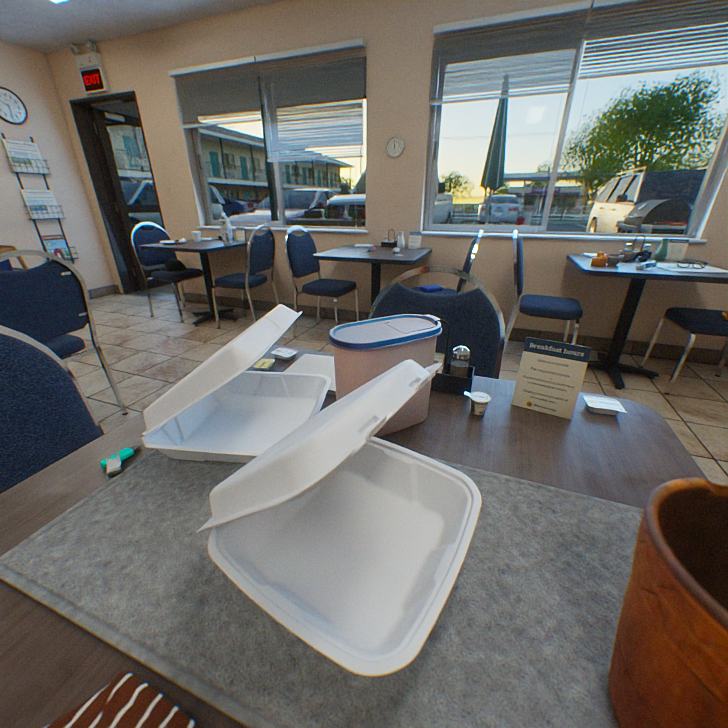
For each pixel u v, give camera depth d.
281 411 0.618
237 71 2.960
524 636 0.299
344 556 0.363
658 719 0.202
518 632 0.302
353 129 2.816
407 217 2.952
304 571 0.349
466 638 0.298
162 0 2.660
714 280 1.771
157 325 3.416
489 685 0.269
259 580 0.314
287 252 2.797
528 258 2.745
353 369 0.495
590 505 0.429
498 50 2.309
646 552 0.202
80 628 0.309
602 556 0.367
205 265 3.349
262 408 0.627
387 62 2.580
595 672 0.276
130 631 0.303
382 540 0.381
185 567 0.356
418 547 0.373
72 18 2.918
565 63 2.211
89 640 0.301
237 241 3.429
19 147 3.501
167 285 5.069
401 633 0.274
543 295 2.809
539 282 2.783
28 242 3.700
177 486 0.458
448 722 0.250
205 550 0.374
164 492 0.449
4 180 3.453
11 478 0.676
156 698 0.256
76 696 0.266
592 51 2.148
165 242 3.136
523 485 0.459
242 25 2.835
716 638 0.160
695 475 0.482
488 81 2.381
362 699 0.261
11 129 3.445
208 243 3.262
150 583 0.341
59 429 0.750
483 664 0.281
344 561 0.358
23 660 0.288
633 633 0.216
